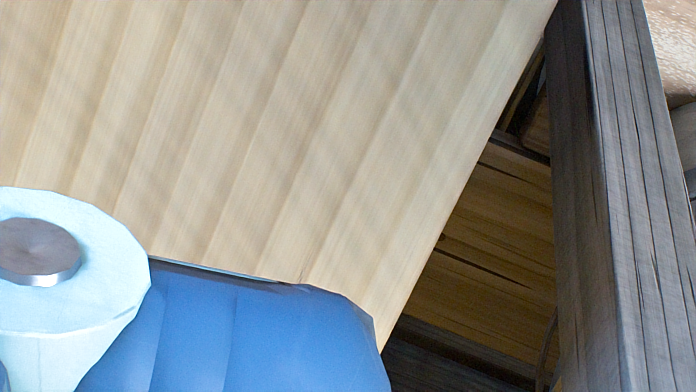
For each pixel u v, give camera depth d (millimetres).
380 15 238
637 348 369
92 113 252
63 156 257
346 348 70
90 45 246
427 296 849
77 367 66
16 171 259
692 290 410
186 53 245
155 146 254
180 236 262
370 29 239
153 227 262
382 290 263
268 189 256
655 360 367
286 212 257
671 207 454
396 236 257
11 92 252
